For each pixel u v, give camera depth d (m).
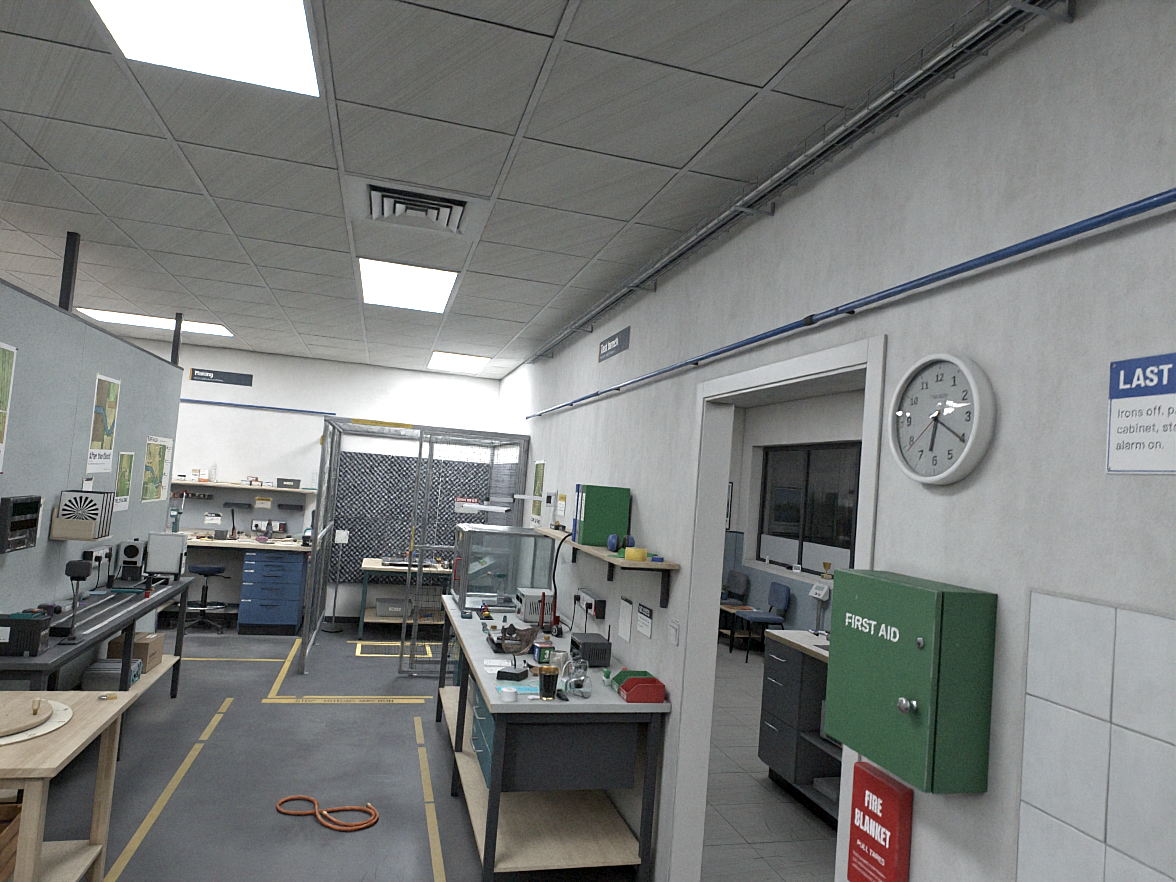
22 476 3.707
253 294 5.362
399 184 3.046
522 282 4.439
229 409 8.157
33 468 3.816
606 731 3.150
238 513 8.128
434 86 2.261
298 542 7.530
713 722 5.844
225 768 4.252
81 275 5.202
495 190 3.037
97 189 3.417
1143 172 1.330
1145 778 1.230
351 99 2.383
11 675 3.086
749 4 1.767
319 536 6.514
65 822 3.505
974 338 1.682
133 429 5.264
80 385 4.296
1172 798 1.187
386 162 2.852
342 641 7.520
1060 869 1.361
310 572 6.273
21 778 2.288
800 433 8.452
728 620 9.659
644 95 2.215
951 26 1.649
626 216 3.218
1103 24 1.436
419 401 8.697
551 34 1.952
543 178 2.883
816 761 4.426
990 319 1.642
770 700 4.714
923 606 1.546
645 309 3.944
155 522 5.992
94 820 2.913
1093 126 1.437
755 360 2.691
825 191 2.342
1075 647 1.373
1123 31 1.394
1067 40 1.513
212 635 7.334
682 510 3.213
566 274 4.194
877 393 1.980
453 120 2.470
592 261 3.898
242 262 4.506
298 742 4.733
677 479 3.300
